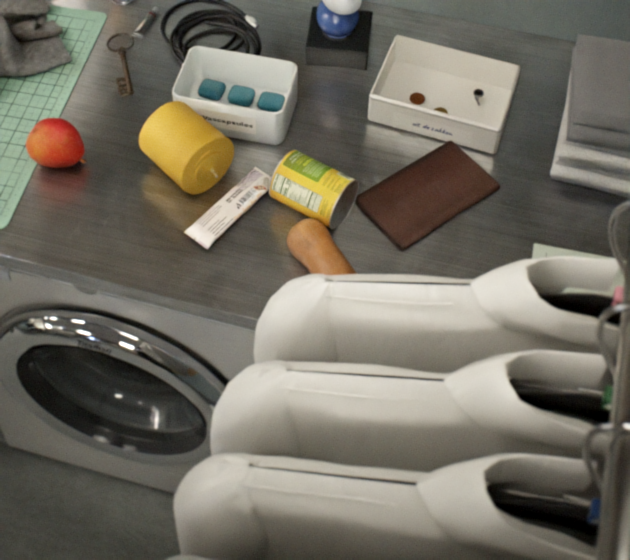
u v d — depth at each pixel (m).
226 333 1.696
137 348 1.735
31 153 1.598
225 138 1.569
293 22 1.853
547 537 0.614
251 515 0.696
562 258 0.726
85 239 1.549
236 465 0.686
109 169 1.635
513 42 1.822
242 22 1.839
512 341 0.734
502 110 1.716
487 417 0.666
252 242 1.546
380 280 0.759
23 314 1.811
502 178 1.627
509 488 0.669
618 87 1.550
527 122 1.702
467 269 1.517
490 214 1.582
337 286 0.769
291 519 0.686
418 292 0.744
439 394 0.686
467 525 0.614
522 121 1.704
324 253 1.475
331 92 1.743
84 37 1.822
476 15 1.845
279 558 0.737
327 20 1.736
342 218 1.564
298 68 1.779
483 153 1.659
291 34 1.833
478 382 0.668
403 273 1.512
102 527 2.187
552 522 0.618
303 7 1.878
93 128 1.690
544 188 1.614
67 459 2.246
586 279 0.737
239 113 1.629
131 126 1.693
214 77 1.748
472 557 0.643
